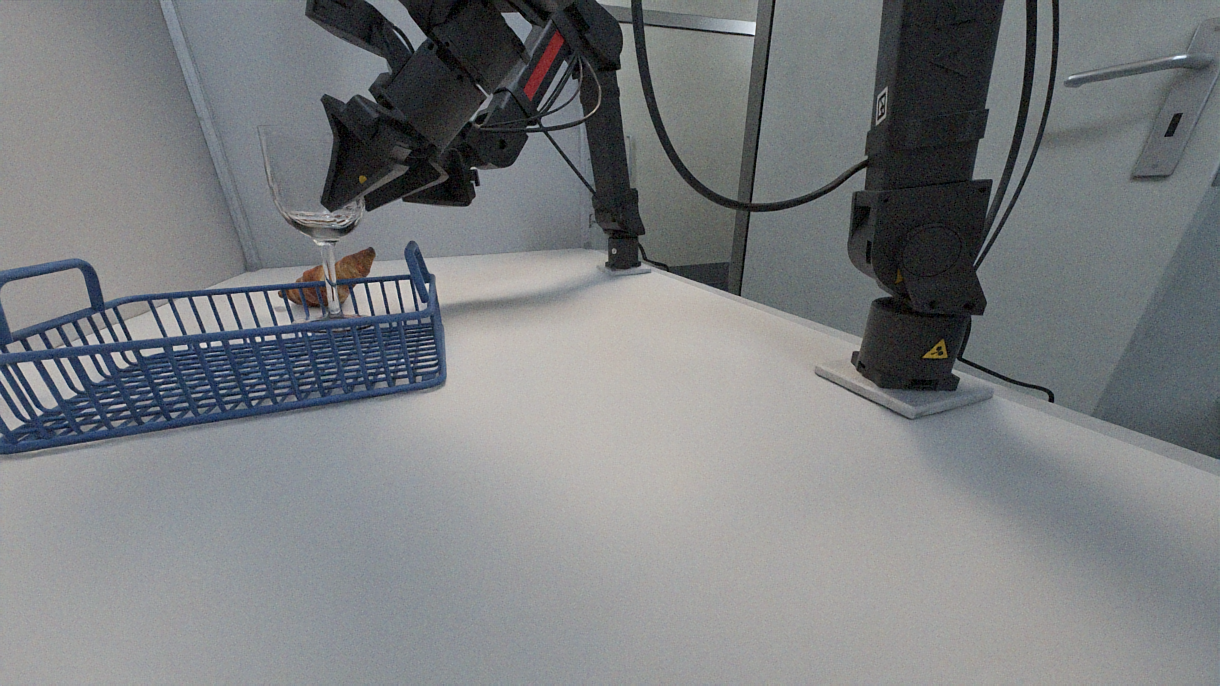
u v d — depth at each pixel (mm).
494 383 356
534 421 296
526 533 199
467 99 326
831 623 155
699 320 515
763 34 1444
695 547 189
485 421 297
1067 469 235
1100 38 695
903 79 247
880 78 274
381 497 224
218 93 836
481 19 298
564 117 1063
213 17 796
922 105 248
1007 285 859
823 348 418
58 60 526
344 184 327
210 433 289
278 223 943
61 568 185
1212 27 590
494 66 319
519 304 606
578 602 165
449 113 327
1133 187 683
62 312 481
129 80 648
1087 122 722
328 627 157
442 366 358
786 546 188
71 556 191
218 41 810
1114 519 199
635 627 155
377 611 163
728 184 3784
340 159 315
